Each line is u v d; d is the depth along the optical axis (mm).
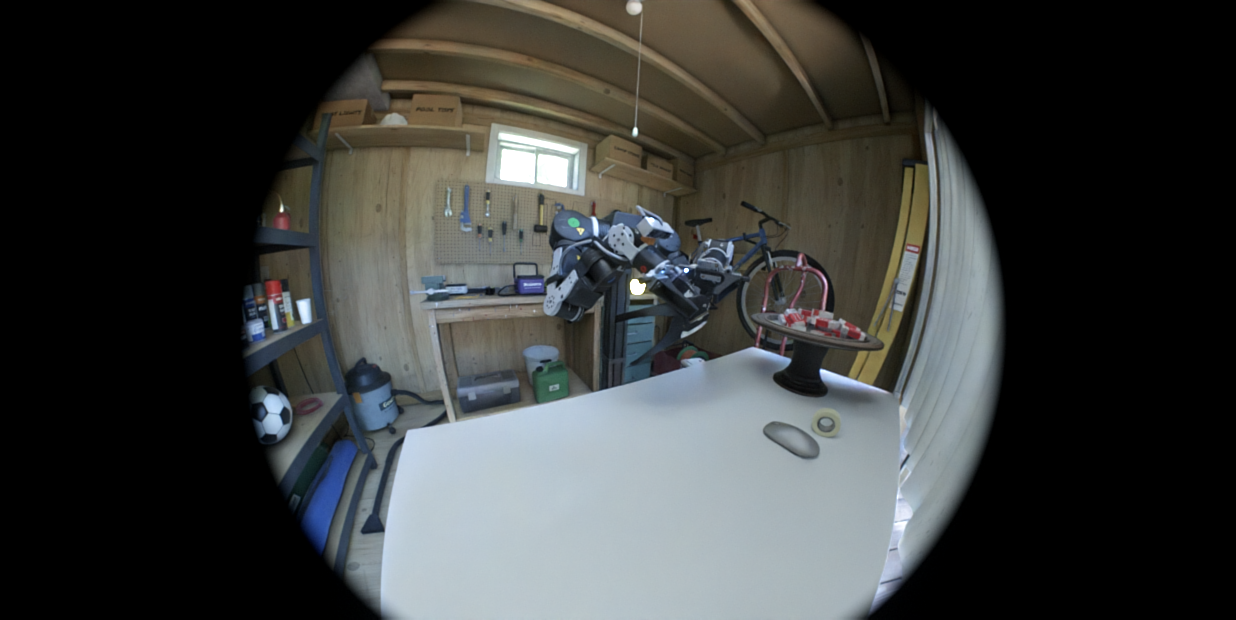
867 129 880
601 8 578
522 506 231
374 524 570
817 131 1161
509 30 648
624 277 686
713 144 1725
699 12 559
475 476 260
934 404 234
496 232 1578
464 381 1353
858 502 208
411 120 884
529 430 371
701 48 782
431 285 932
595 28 667
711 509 241
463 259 1499
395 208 1165
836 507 212
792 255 1250
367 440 1026
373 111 840
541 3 510
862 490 225
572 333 2059
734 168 1805
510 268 1729
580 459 320
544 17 569
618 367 758
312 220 526
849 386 557
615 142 1623
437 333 1080
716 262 480
